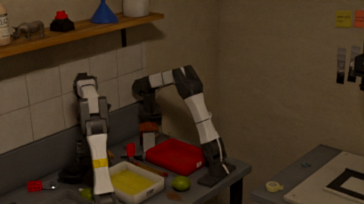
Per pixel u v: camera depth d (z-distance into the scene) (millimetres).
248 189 3083
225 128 3068
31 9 1989
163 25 2555
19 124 2055
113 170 2161
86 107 1767
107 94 2369
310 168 2429
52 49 2099
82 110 1763
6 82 1972
